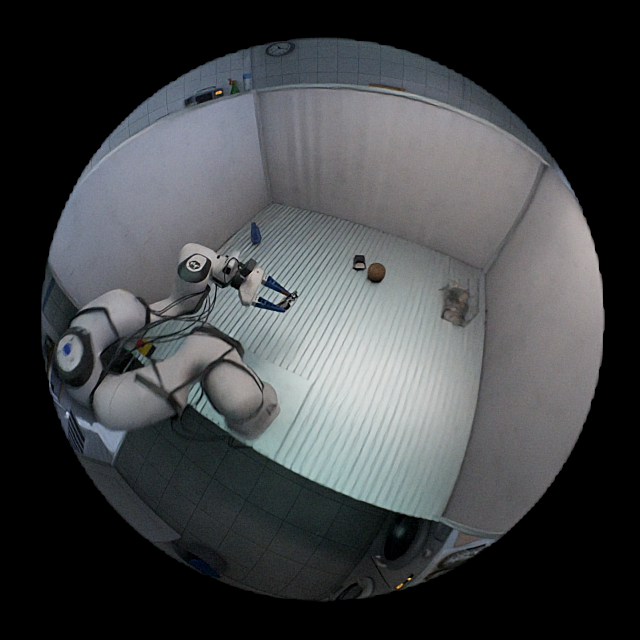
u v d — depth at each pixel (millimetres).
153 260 831
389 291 1051
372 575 669
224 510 1157
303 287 1046
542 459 279
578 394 246
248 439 685
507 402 565
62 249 360
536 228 622
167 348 874
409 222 1153
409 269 1131
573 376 295
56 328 623
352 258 1149
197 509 1129
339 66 852
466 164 744
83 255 485
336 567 931
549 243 514
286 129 969
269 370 827
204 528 1045
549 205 501
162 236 828
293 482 1306
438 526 588
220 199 1052
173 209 817
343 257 1152
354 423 735
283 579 837
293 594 700
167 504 1101
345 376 838
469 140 644
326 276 1093
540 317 524
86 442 1182
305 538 1079
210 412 734
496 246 971
